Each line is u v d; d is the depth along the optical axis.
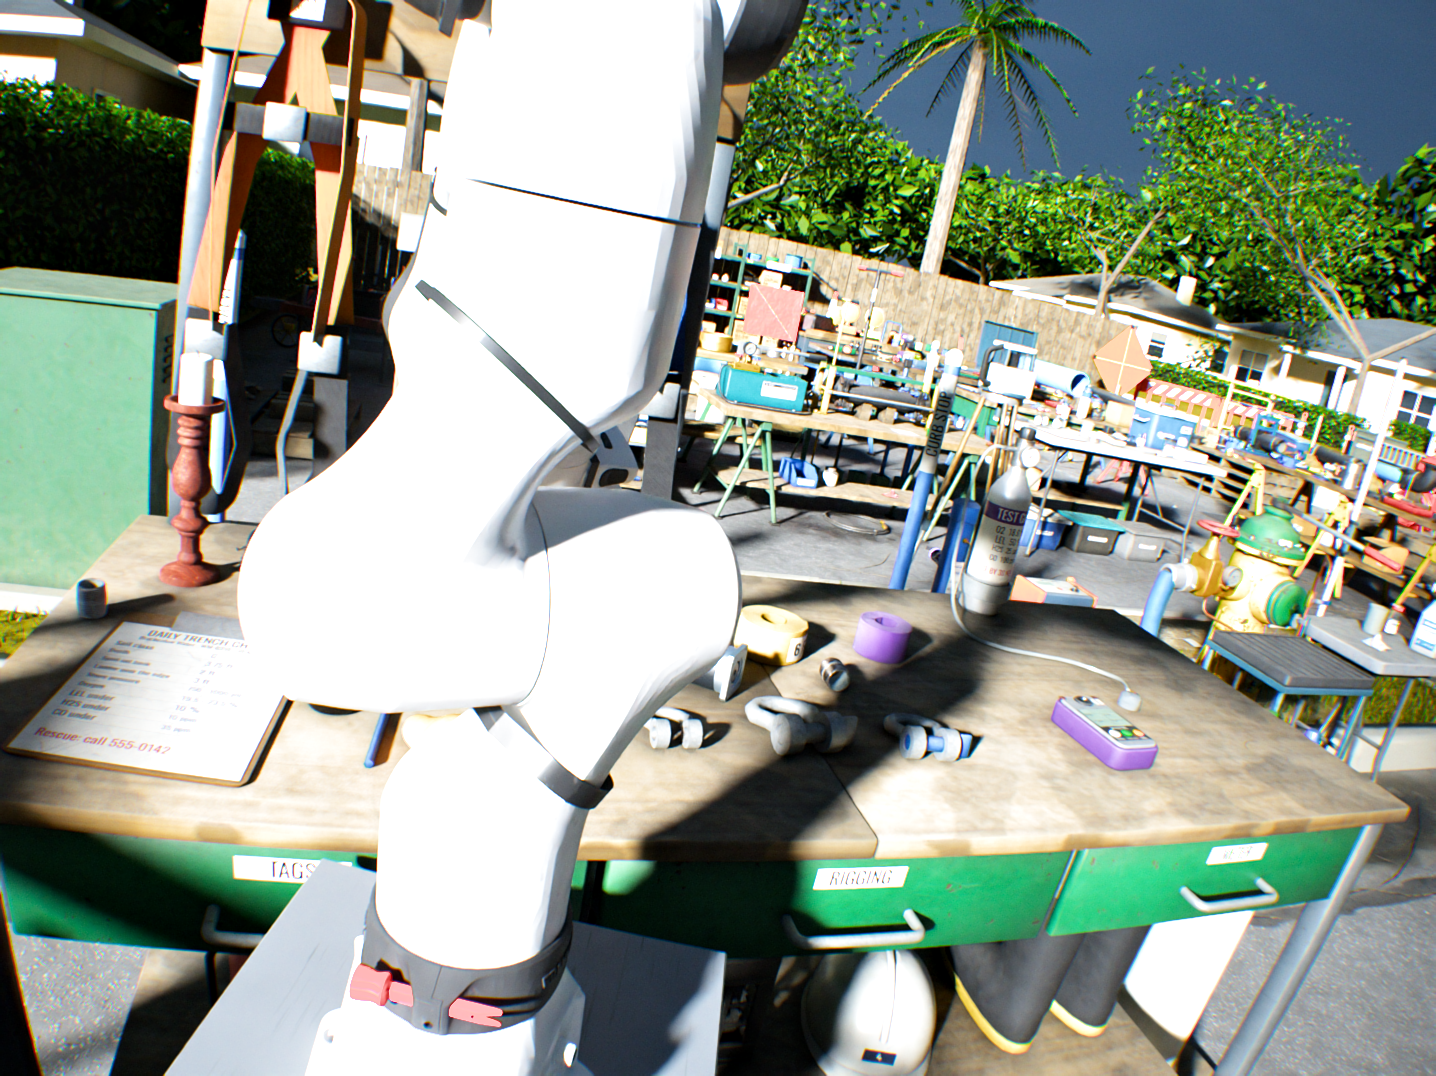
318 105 1.101
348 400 5.510
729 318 12.814
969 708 1.219
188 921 0.742
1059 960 1.367
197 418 1.059
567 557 0.429
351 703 0.403
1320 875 1.147
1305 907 1.238
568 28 0.332
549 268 0.358
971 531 3.255
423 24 1.131
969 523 3.229
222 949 0.759
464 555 0.385
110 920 0.723
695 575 0.466
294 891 0.758
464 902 0.458
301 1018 0.567
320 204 1.145
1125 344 14.134
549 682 0.437
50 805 0.667
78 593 0.957
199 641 0.968
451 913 0.460
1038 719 1.224
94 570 1.079
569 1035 0.550
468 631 0.401
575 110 0.339
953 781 1.020
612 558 0.441
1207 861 1.058
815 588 1.572
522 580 0.412
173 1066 0.501
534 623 0.417
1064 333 14.608
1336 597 6.367
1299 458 7.144
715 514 5.131
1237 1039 1.308
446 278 0.379
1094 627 1.664
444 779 0.469
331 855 0.756
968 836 0.917
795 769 0.985
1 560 2.279
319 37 1.071
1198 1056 1.742
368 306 7.047
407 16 1.123
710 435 5.827
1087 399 6.407
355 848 0.746
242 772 0.769
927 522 3.774
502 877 0.458
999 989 1.446
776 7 0.422
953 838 0.911
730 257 12.244
